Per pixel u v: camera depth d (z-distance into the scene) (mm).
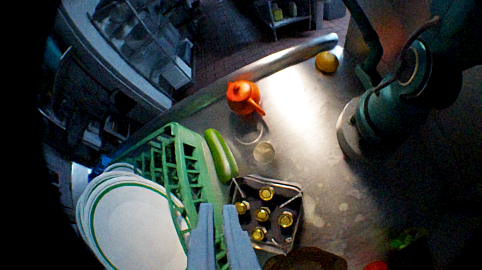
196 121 357
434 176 159
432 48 62
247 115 340
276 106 339
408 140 229
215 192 251
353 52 369
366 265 99
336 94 328
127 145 323
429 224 97
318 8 1584
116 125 956
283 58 379
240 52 1902
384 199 183
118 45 688
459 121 102
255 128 318
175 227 142
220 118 348
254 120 329
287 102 340
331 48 413
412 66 86
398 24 181
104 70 553
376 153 199
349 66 366
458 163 97
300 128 301
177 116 361
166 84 1495
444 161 141
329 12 1876
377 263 85
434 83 67
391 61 248
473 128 66
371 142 178
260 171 266
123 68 758
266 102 350
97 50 410
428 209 123
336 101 318
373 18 234
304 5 1792
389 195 184
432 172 166
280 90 361
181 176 193
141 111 1301
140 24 708
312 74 372
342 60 382
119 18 525
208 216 67
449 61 52
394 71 132
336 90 334
